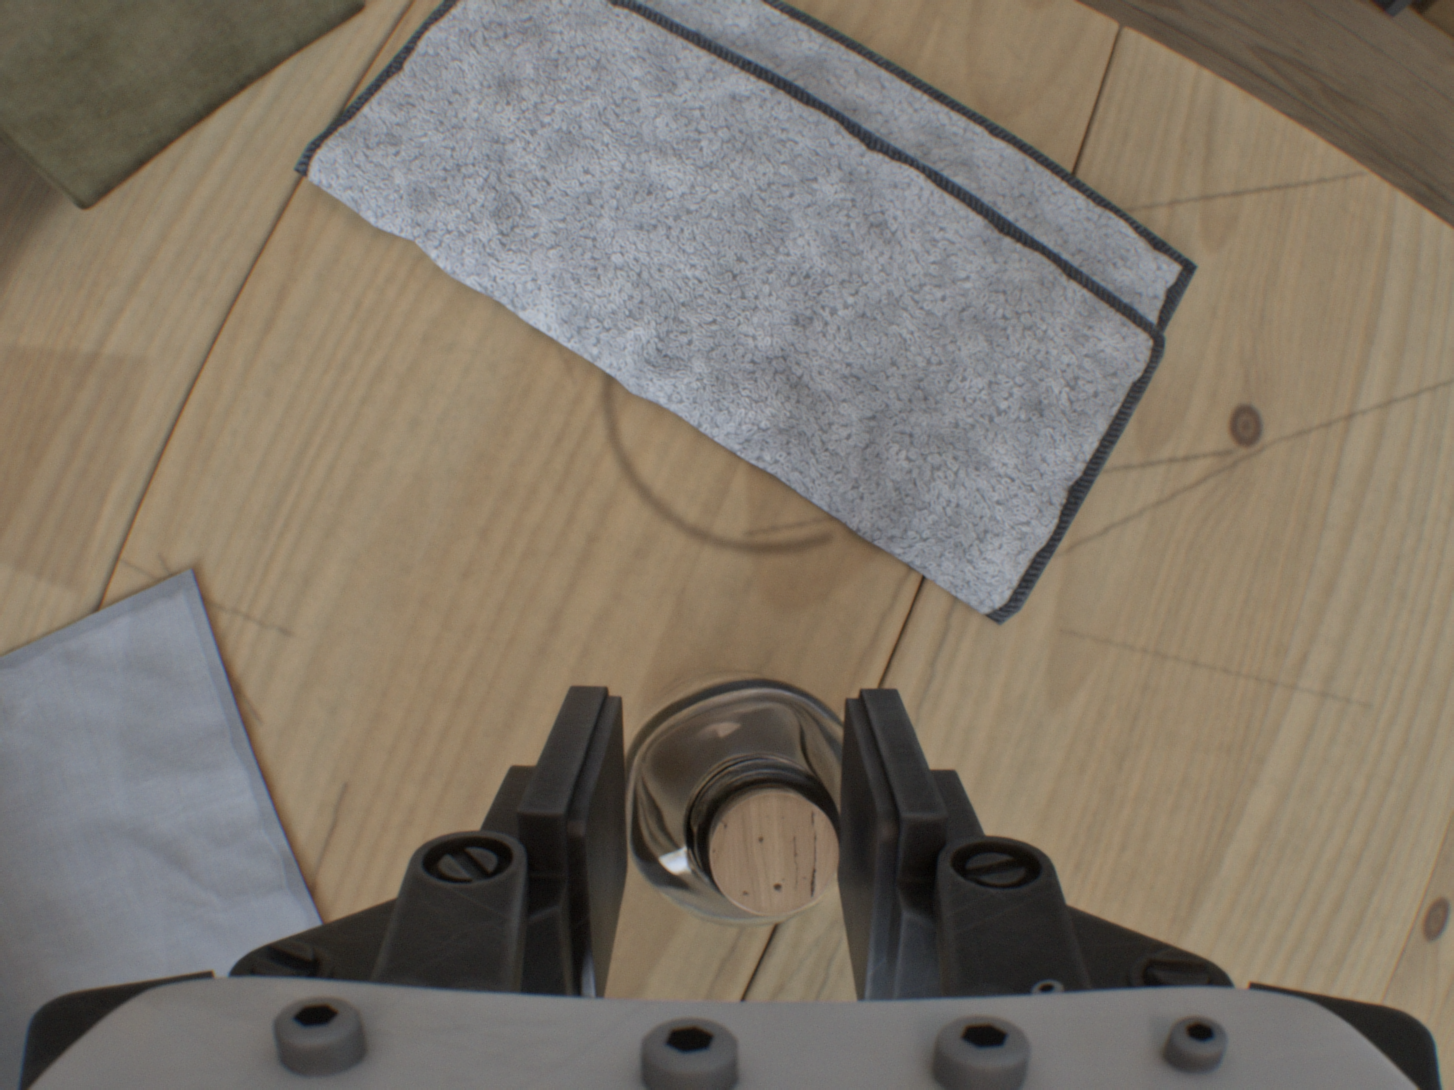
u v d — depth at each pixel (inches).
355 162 8.18
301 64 8.70
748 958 8.32
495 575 8.45
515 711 8.37
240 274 8.51
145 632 8.11
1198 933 8.60
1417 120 42.86
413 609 8.38
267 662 8.24
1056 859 8.56
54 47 6.32
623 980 8.23
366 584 8.36
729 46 8.82
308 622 8.30
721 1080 2.13
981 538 8.41
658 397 8.48
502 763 8.32
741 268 8.45
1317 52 42.66
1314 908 8.70
